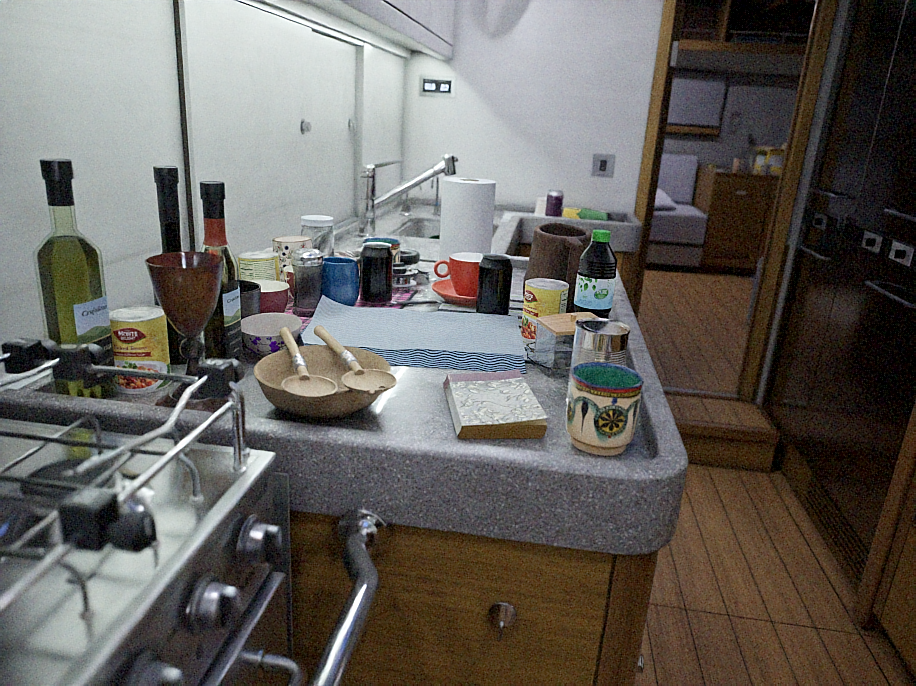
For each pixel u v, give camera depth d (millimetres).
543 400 956
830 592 2028
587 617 787
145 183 1101
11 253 840
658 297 4572
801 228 2650
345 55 2032
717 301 4559
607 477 711
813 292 2469
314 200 1893
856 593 2030
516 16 2602
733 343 3689
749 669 1721
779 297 2782
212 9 1210
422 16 2054
